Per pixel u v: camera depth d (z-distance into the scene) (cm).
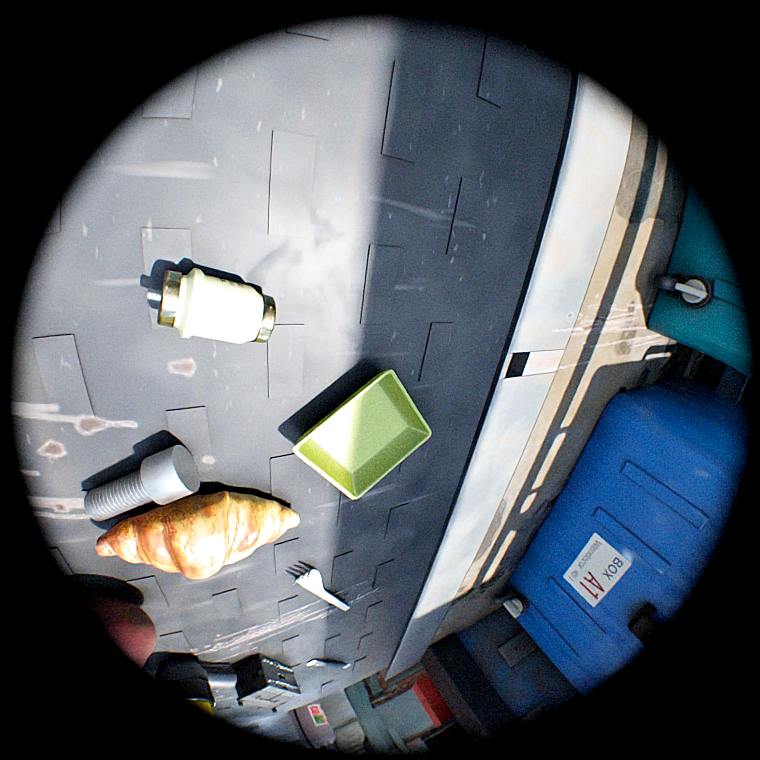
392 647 56.2
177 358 17.1
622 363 45.4
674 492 40.2
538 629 62.6
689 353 63.2
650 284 39.2
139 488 16.9
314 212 17.0
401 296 22.1
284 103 13.9
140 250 14.0
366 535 33.6
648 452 43.5
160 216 13.8
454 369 28.1
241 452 21.8
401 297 22.2
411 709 216.5
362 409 24.3
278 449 23.2
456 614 64.2
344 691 261.4
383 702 207.7
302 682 46.3
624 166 26.9
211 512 19.8
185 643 28.3
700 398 54.1
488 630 74.8
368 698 208.1
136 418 17.4
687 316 38.1
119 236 13.3
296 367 20.7
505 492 45.3
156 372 16.9
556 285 29.6
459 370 28.5
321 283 19.1
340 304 20.3
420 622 55.9
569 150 22.9
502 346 29.8
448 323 25.2
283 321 19.1
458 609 63.0
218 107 12.7
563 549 57.1
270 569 29.0
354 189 17.4
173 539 18.1
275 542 27.6
